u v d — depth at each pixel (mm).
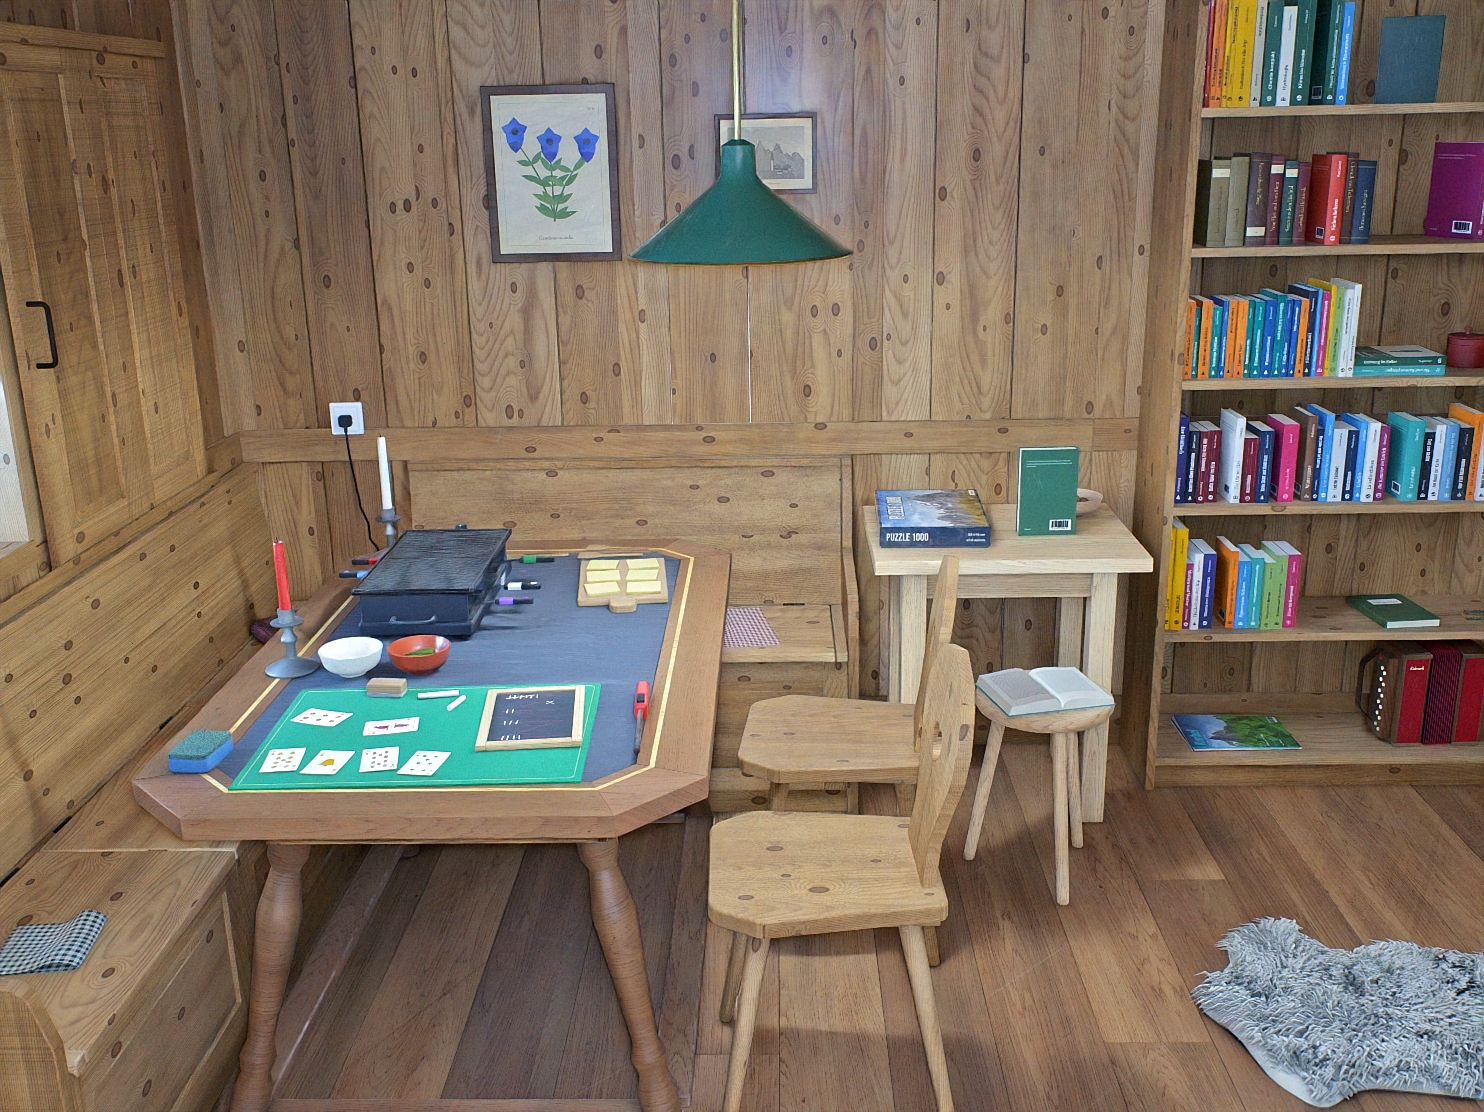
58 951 2279
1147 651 3759
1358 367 3512
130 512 3172
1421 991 2816
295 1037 2633
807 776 2929
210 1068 2583
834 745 3033
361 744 2325
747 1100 2630
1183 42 3362
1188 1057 2724
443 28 3590
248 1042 2408
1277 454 3608
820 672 3593
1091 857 3467
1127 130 3609
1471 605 3851
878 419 3841
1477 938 3096
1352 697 4037
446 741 2330
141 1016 2322
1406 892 3283
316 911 3236
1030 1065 2711
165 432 3362
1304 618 3779
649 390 3834
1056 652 3916
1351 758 3771
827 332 3787
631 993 2365
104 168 3068
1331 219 3402
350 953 2938
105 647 3015
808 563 3898
